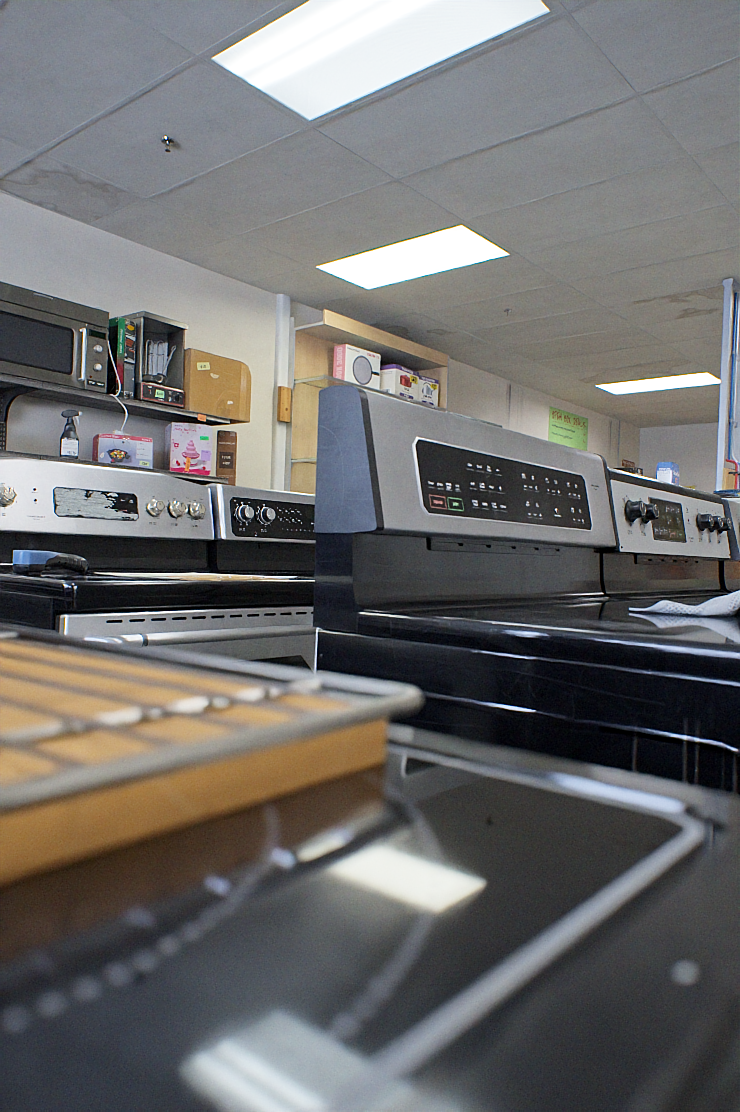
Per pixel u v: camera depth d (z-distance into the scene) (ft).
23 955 0.467
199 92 10.832
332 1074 0.371
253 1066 0.375
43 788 0.545
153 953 0.474
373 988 0.444
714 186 12.982
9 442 14.394
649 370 25.561
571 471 4.824
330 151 12.276
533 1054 0.383
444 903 0.555
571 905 0.560
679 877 0.606
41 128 11.952
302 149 12.247
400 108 11.040
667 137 11.543
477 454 3.995
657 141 11.679
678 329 20.939
